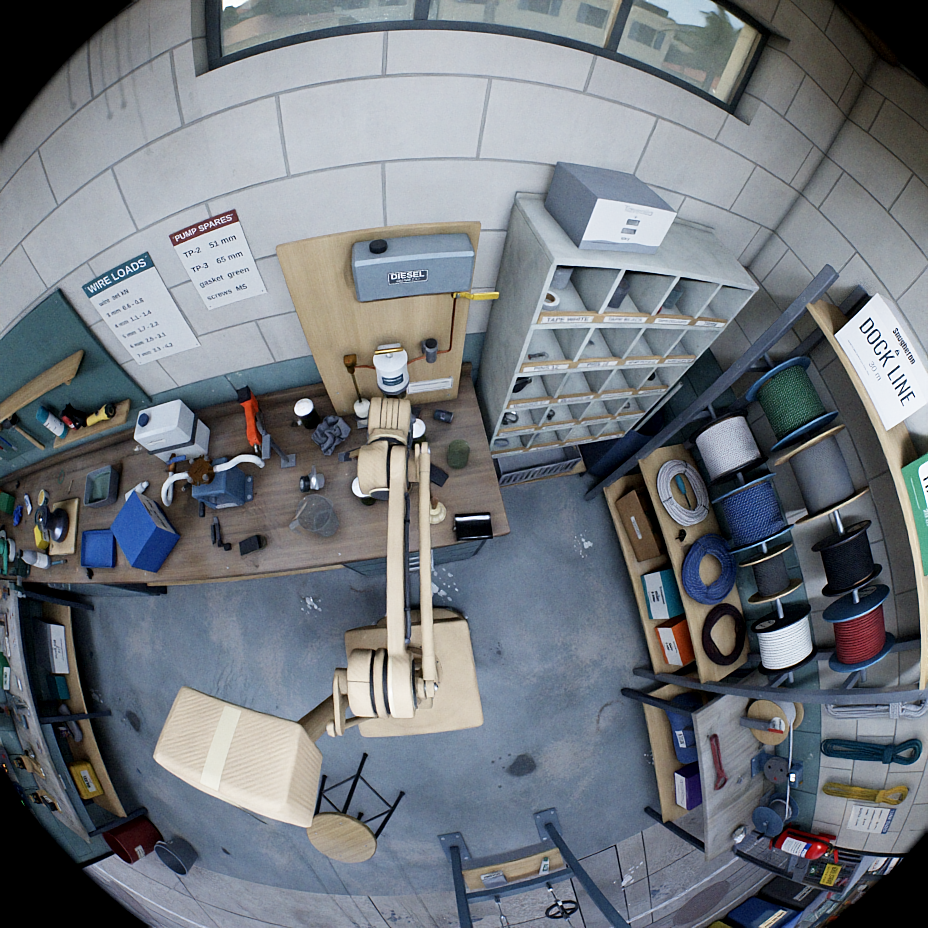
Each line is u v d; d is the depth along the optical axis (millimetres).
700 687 1272
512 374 1091
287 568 1081
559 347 1144
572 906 1017
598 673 1870
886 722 446
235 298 826
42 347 490
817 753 745
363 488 553
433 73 437
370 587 1917
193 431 1071
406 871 1129
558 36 400
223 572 1027
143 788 871
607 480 2010
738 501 1155
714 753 1017
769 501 1087
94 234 386
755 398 1092
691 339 1205
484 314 1215
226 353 1006
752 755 1009
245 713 279
